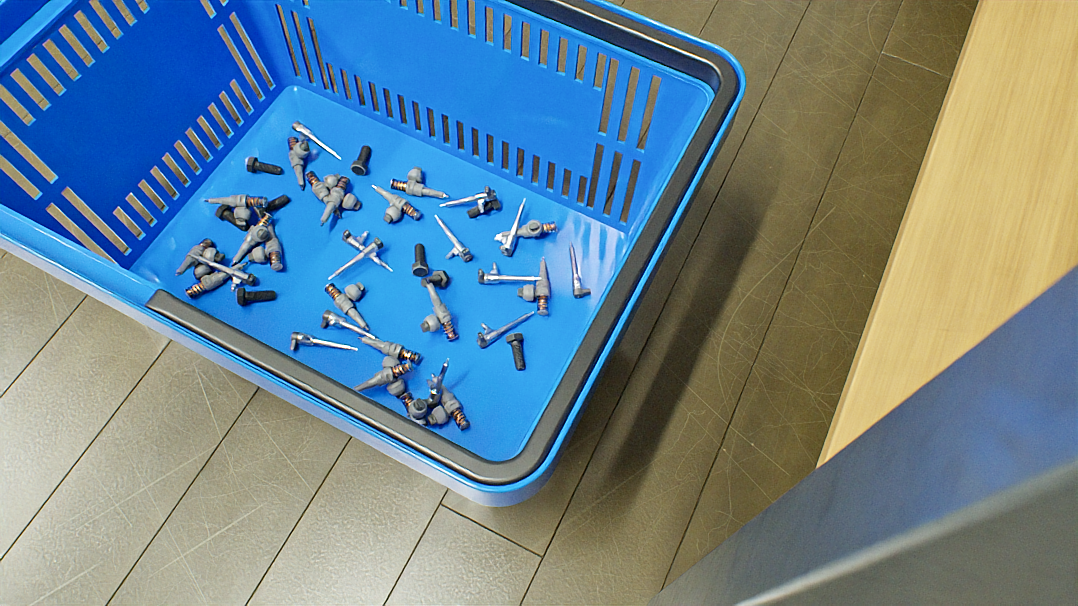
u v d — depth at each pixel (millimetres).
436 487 587
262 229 639
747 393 627
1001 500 113
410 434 386
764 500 590
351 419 387
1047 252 505
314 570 559
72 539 563
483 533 574
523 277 637
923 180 527
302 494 582
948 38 799
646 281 428
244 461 591
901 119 752
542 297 632
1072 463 98
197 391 613
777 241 689
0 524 566
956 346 475
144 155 616
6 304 640
